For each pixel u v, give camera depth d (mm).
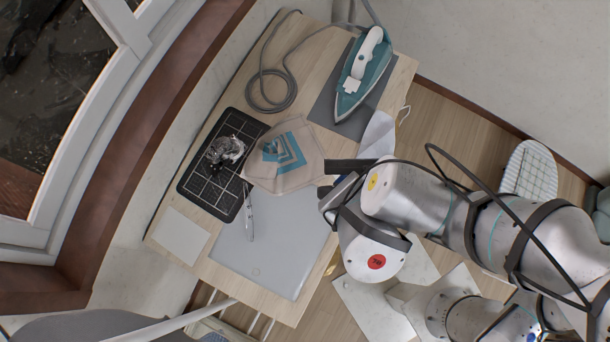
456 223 459
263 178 881
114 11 546
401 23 1456
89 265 636
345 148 902
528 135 1677
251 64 966
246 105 934
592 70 1005
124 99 699
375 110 927
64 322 436
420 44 1527
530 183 1472
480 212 417
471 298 747
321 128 915
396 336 1502
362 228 518
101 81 624
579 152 1506
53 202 600
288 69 953
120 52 641
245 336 1444
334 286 1568
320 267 830
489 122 1775
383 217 529
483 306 645
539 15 971
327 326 1533
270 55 972
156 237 847
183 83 733
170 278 1171
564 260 264
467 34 1299
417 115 1783
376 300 1548
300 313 802
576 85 1140
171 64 747
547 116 1446
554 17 930
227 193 873
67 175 622
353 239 524
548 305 412
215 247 842
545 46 1084
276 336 1522
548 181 1476
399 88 943
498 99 1574
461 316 698
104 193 673
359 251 517
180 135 843
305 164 891
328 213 655
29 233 542
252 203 869
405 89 943
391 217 524
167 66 746
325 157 895
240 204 866
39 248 586
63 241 646
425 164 1718
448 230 514
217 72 874
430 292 909
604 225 1426
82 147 641
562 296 239
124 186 677
